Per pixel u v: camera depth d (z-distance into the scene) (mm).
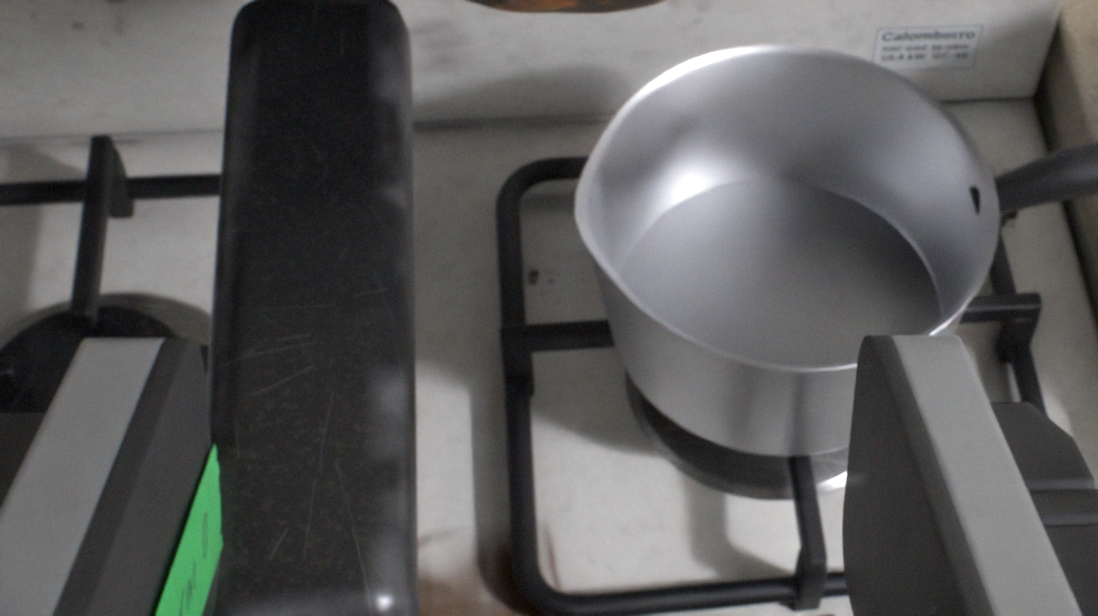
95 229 662
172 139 744
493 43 729
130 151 737
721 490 677
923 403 116
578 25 728
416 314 707
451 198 744
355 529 257
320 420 267
